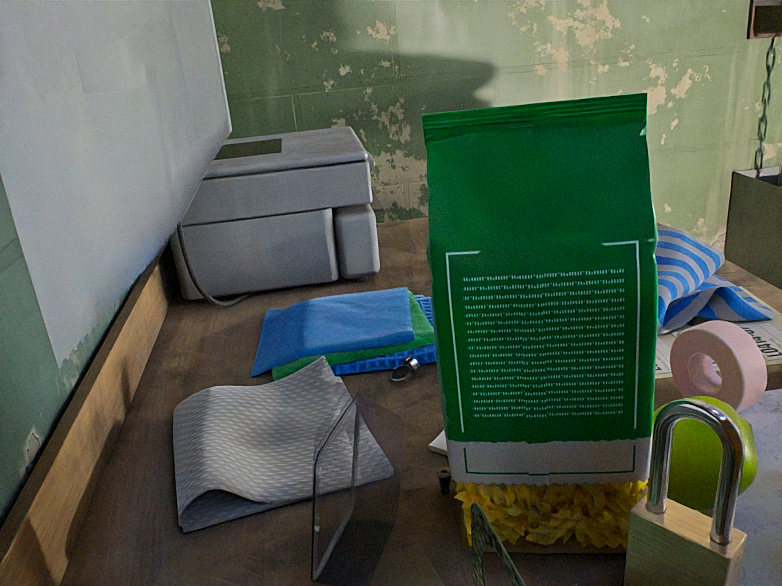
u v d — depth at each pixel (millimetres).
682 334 500
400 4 1232
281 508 448
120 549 423
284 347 638
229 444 485
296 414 540
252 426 517
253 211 752
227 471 451
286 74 1248
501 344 335
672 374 519
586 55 1318
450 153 330
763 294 690
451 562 392
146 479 489
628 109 312
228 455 471
